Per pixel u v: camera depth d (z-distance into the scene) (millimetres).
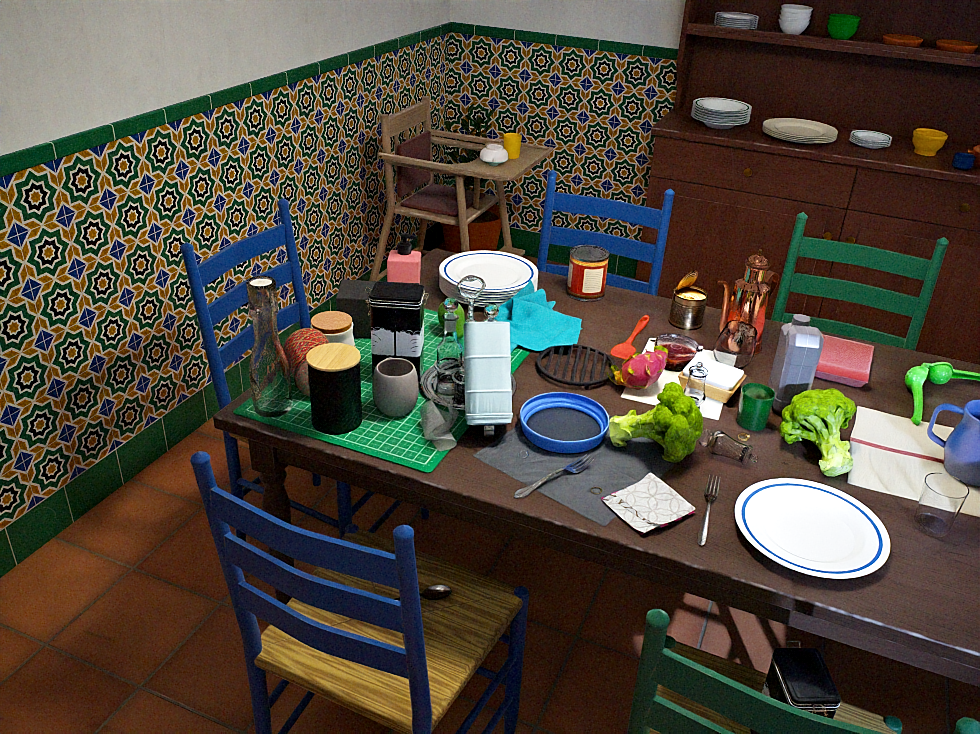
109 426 2592
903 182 3155
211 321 2128
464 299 2193
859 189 3226
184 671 2108
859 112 3496
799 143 3301
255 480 2426
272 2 2835
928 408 1889
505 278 2259
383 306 1784
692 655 1648
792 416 1689
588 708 2069
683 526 1512
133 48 2348
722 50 3593
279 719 2004
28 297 2213
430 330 2089
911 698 2138
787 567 1435
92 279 2395
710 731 1140
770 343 2117
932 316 3327
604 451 1693
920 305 2335
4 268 2128
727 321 2055
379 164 3720
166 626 2226
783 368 1787
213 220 2806
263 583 2372
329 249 3508
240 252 2207
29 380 2279
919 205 3169
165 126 2512
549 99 4006
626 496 1561
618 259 4233
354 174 3549
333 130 3329
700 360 1936
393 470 1612
